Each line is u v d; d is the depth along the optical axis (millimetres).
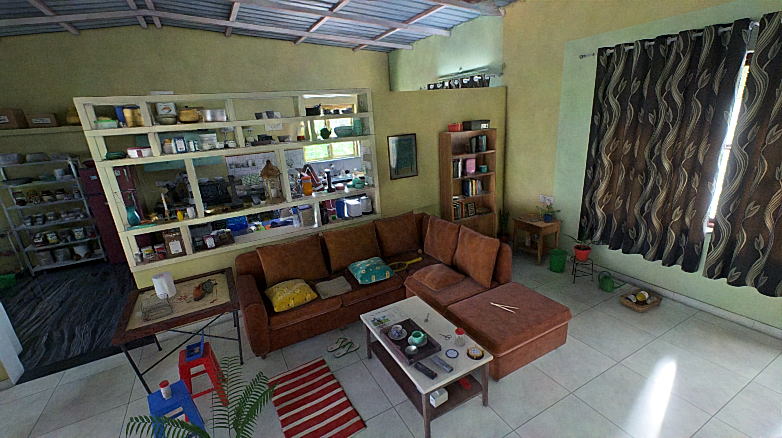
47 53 5189
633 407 2422
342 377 2880
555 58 4249
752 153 2861
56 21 4433
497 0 4552
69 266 5776
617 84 3568
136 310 2926
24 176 5379
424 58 6562
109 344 3575
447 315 3000
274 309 3050
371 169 4274
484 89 4801
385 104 4143
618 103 3619
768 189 2786
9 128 4929
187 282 3379
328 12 4801
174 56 5901
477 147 4754
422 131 4480
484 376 2417
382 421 2445
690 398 2466
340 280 3536
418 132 4454
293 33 5749
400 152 4388
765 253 2916
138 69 5718
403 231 4127
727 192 2985
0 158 4999
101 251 5736
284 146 3661
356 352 3169
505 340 2563
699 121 3052
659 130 3411
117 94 5666
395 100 4194
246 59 6414
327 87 7233
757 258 2973
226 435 2430
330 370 2969
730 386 2545
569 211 4498
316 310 3233
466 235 3485
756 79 2708
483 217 4964
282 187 4005
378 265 3593
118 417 2659
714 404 2409
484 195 4904
